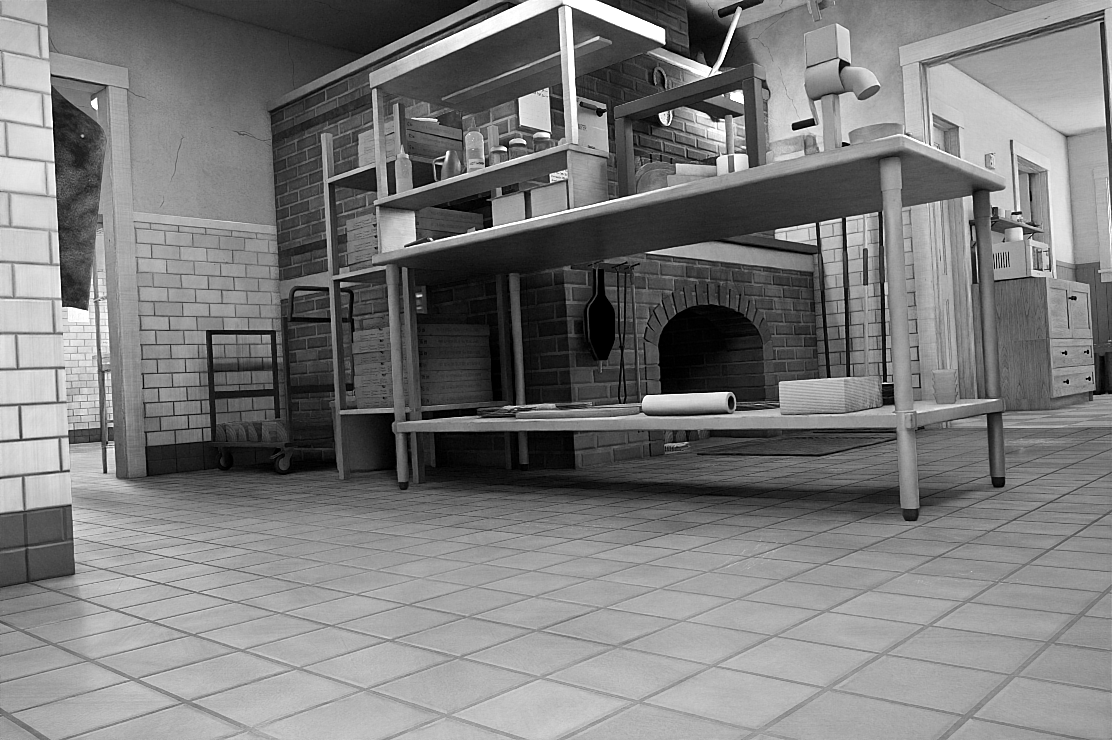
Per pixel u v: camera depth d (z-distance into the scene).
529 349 3.933
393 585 1.699
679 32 4.922
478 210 4.125
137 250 4.726
